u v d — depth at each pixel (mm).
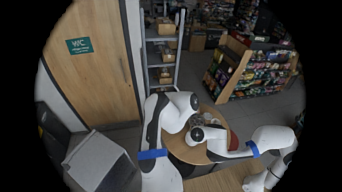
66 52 1082
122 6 950
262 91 2930
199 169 1794
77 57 1152
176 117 421
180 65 3978
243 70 2180
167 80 1768
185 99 436
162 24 1281
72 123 1822
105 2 894
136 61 1359
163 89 2077
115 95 1635
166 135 1023
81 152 1059
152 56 1667
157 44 1946
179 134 1037
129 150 1940
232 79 2287
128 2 942
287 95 3251
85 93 1490
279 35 4331
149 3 5477
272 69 2561
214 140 545
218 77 2580
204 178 937
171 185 266
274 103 2955
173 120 415
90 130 2049
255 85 2769
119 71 1396
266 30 5000
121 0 914
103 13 950
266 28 4971
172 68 3815
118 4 933
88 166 979
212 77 2759
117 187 1261
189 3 5839
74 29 964
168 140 992
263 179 726
